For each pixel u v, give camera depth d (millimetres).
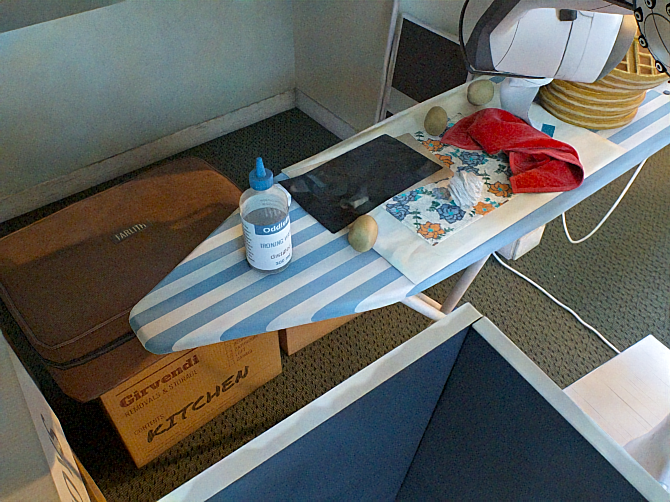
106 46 2016
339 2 2136
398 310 1832
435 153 981
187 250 1226
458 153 981
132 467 1466
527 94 1003
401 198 896
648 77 904
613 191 2259
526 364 92
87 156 2204
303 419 84
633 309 1835
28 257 1209
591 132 1031
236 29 2296
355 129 2397
